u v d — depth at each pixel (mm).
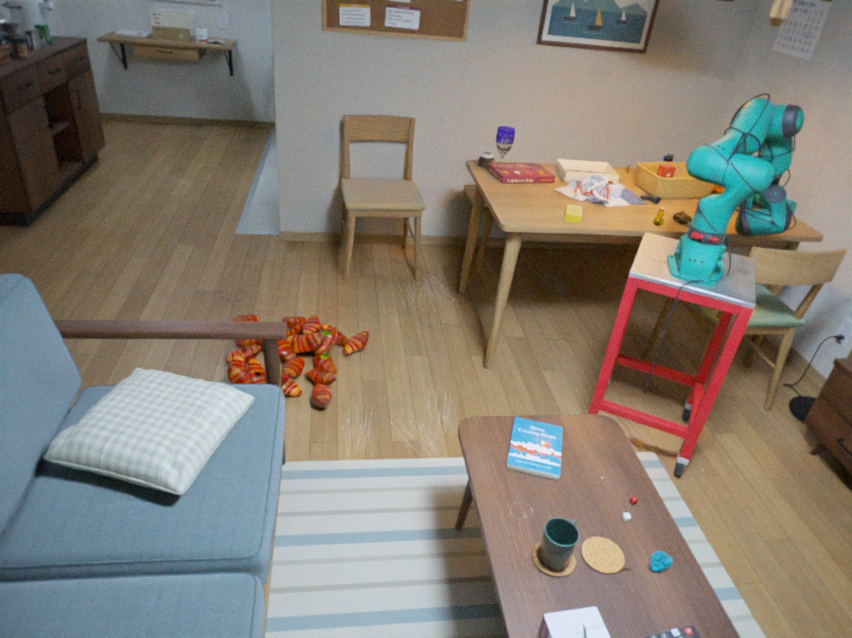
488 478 1605
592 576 1378
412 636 1644
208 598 1258
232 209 3977
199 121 5522
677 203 2714
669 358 2938
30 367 1511
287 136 3337
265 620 1650
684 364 2905
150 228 3630
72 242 3392
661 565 1404
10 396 1415
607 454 1724
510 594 1321
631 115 3517
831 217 2783
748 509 2152
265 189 4328
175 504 1442
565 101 3426
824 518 2147
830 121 2791
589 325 3133
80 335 1732
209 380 2487
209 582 1289
